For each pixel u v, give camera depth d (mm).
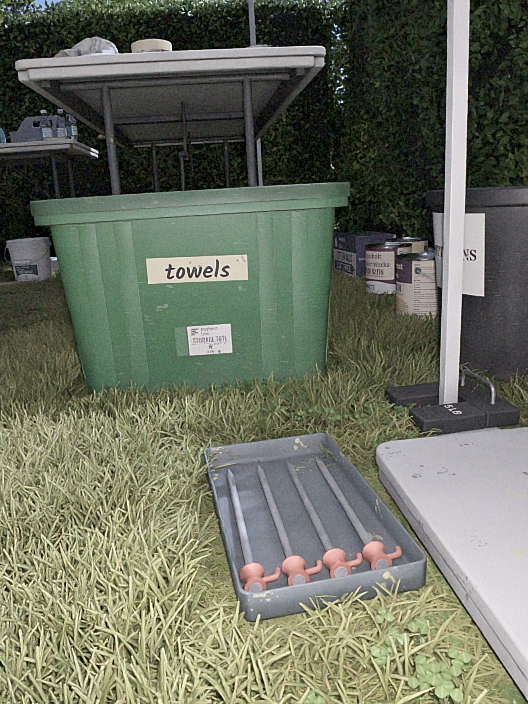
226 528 671
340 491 716
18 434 924
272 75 1493
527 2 1679
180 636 493
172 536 639
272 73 1493
